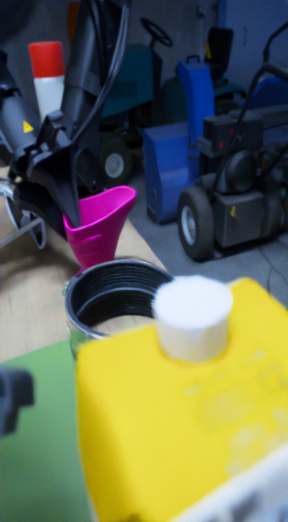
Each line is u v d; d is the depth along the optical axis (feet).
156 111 11.069
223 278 7.197
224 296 0.317
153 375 0.303
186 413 0.275
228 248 8.028
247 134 6.567
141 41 13.190
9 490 0.943
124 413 0.275
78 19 1.656
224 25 13.947
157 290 1.351
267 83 4.790
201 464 0.246
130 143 12.173
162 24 13.213
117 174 10.605
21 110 1.407
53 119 1.262
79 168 1.721
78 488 0.938
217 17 13.656
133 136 11.270
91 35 1.599
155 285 1.349
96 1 1.337
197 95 7.186
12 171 1.492
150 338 0.342
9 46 11.691
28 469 0.983
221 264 7.570
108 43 1.657
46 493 0.932
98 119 1.757
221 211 7.087
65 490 0.935
